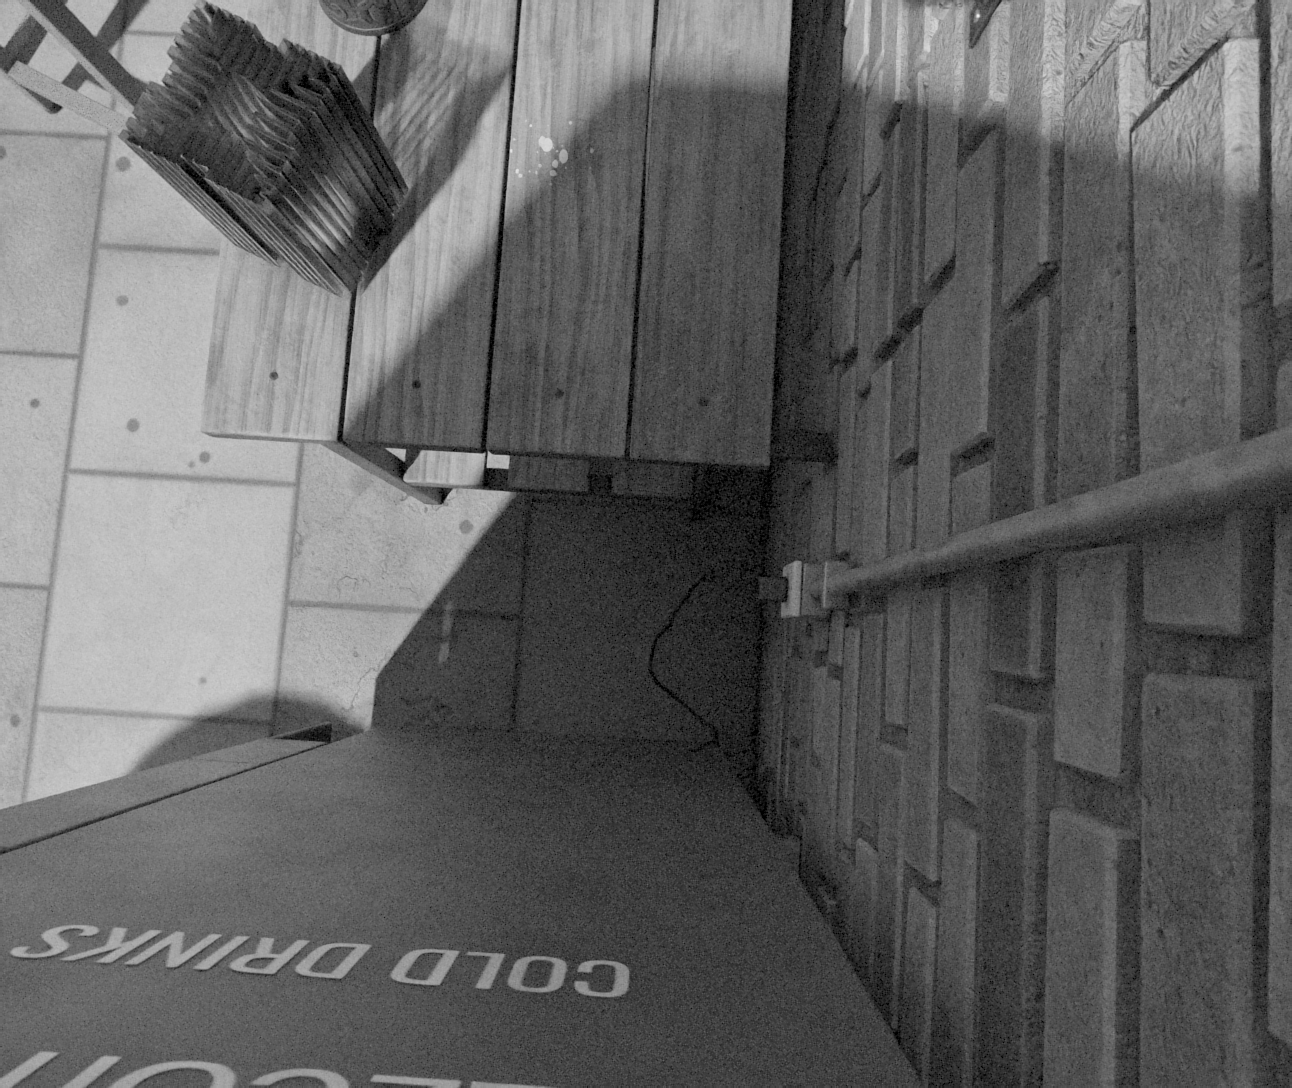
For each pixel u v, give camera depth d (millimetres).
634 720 1612
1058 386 468
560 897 606
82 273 1703
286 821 775
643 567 1639
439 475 1385
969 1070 512
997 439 522
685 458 868
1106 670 385
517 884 630
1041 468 465
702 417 871
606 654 1624
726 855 753
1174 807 328
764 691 1505
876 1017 442
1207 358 320
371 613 1635
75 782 1609
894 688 718
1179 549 332
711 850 767
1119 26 424
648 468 1383
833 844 906
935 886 617
